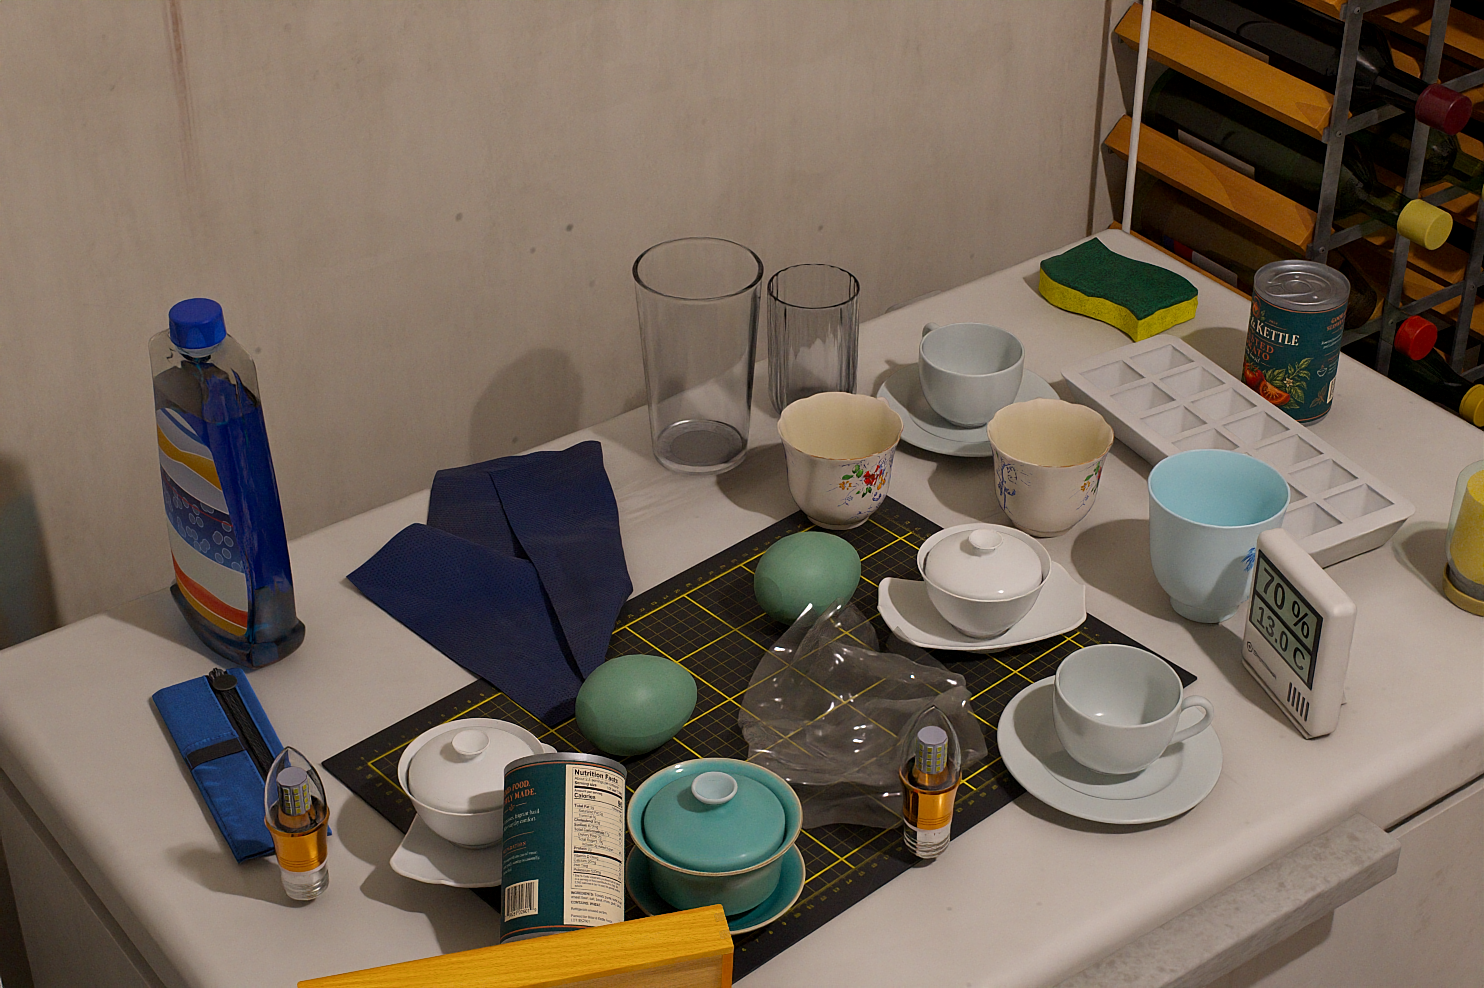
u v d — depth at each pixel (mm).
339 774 1503
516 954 1290
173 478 1547
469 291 1865
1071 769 1499
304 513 1869
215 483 1511
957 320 1946
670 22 1861
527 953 1291
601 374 1983
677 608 1638
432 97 1765
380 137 1754
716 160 1951
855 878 1428
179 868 1440
